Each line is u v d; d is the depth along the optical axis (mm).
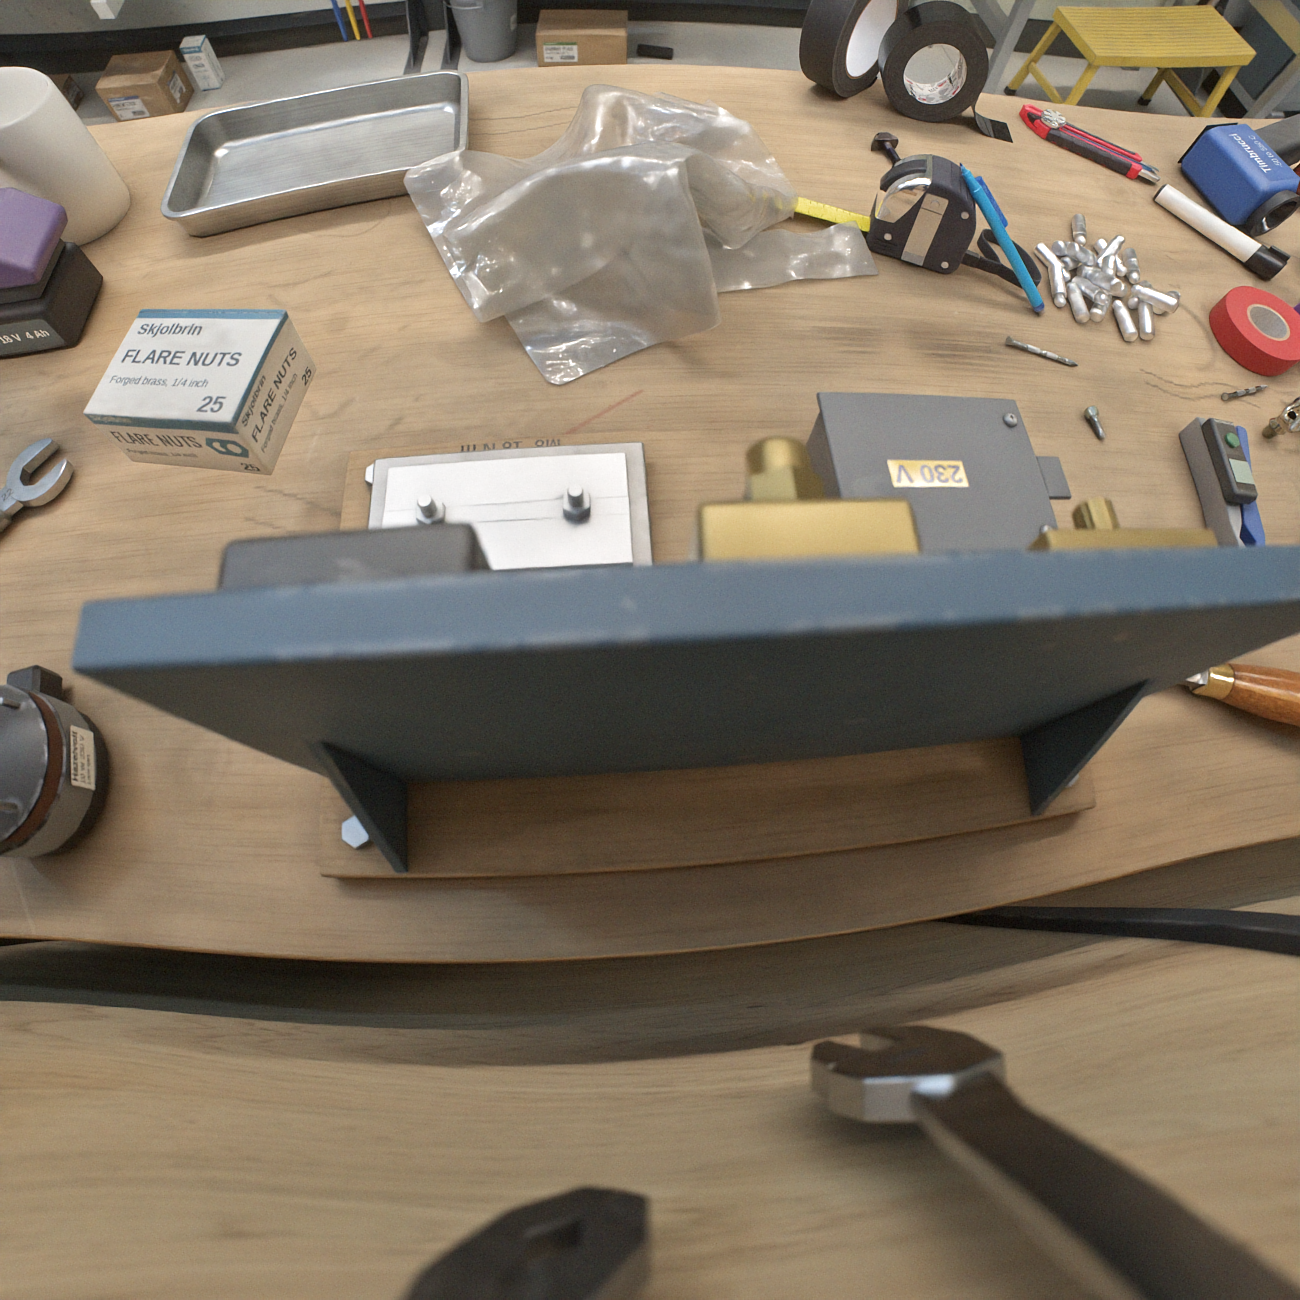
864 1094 150
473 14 1821
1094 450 399
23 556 363
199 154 472
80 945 608
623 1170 161
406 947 298
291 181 476
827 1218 124
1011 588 145
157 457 376
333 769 225
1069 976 300
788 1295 100
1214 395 423
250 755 327
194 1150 164
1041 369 420
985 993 308
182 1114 190
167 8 1856
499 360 409
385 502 336
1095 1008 237
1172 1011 211
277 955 295
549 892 309
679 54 2031
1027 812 304
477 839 299
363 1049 298
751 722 221
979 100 544
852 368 412
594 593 143
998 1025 247
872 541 176
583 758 264
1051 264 451
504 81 527
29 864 301
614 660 148
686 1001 409
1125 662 190
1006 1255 102
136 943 292
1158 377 426
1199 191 512
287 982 491
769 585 144
